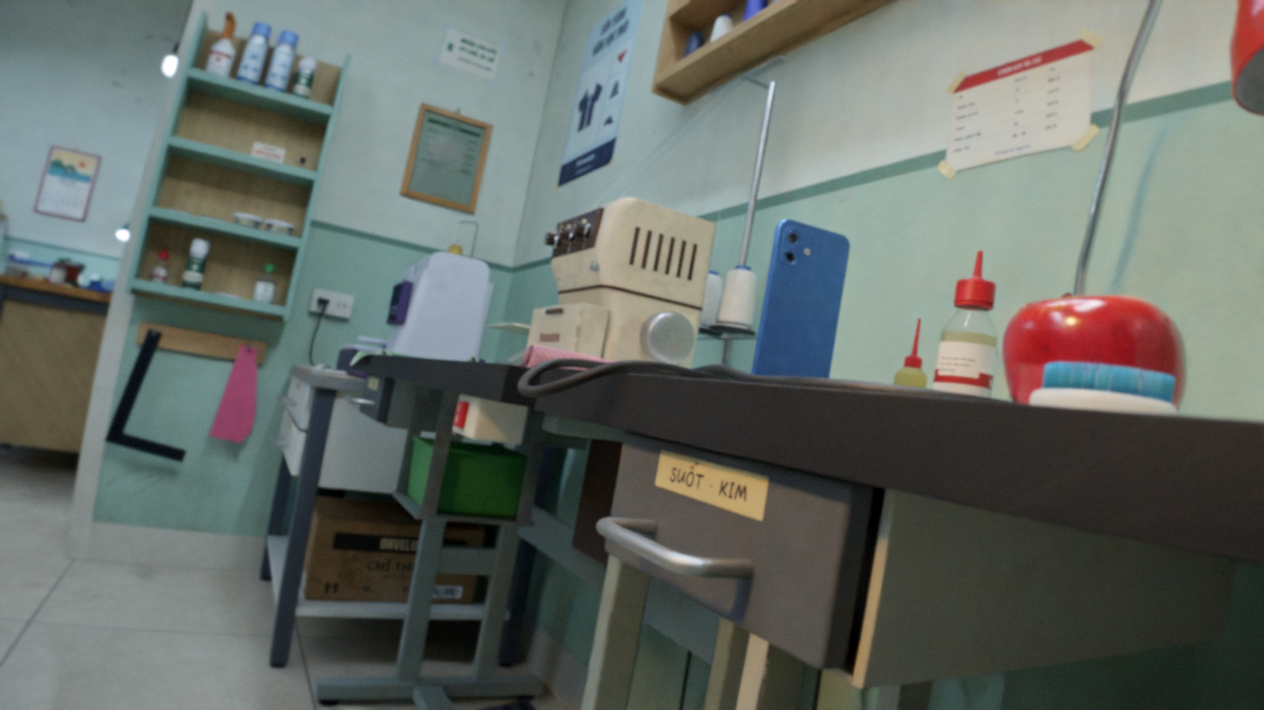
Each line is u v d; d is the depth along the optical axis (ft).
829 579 0.982
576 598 5.535
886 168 3.599
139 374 6.514
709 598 1.197
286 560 5.087
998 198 2.998
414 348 5.641
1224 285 2.173
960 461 0.791
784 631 1.034
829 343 2.084
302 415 5.295
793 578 1.041
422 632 4.958
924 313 3.227
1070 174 2.725
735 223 4.663
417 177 7.929
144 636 5.072
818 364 2.069
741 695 1.934
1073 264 2.654
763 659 1.892
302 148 7.338
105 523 6.520
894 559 0.991
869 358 3.458
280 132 7.228
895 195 3.513
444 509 3.464
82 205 14.562
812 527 1.028
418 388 3.913
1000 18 3.135
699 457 1.300
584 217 3.586
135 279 6.274
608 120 6.836
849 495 0.986
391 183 7.816
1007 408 0.754
